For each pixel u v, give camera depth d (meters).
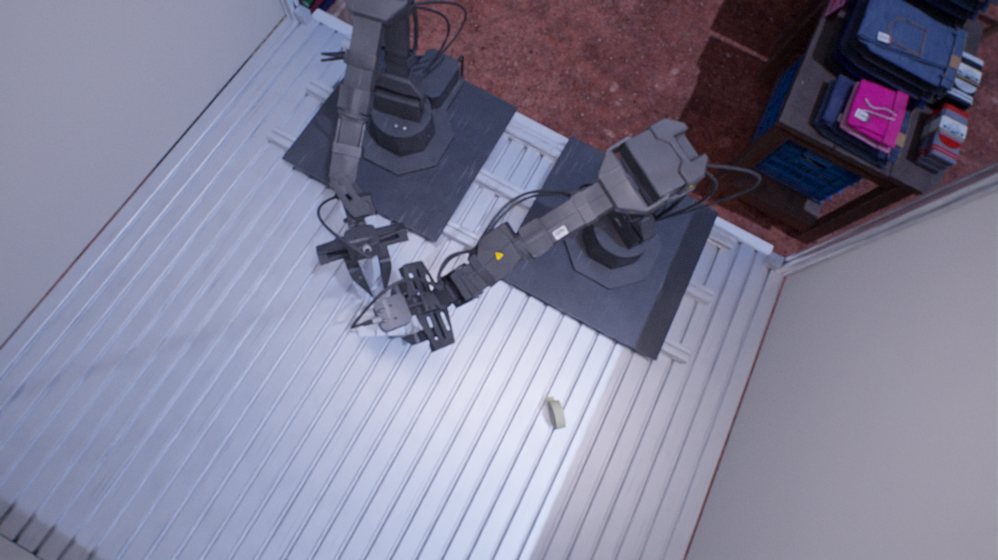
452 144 1.127
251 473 0.935
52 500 0.893
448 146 1.122
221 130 1.122
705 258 1.149
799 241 2.157
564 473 0.989
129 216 1.048
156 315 0.999
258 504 0.922
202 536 0.900
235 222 1.066
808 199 2.085
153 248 1.034
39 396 0.938
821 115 1.616
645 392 1.049
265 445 0.951
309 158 1.084
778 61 2.251
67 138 0.873
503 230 0.711
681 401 1.052
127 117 0.961
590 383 1.044
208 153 1.103
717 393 1.064
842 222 1.937
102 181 0.981
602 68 2.318
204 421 0.952
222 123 1.127
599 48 2.347
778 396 0.953
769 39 2.461
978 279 0.669
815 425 0.819
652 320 1.057
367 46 0.731
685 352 1.052
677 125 0.670
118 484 0.909
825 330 0.920
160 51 0.956
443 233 1.091
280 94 1.161
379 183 1.084
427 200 1.083
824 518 0.707
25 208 0.866
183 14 0.962
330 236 1.078
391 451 0.970
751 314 1.134
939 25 1.616
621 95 2.285
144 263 1.024
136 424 0.940
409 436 0.980
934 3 1.633
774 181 2.094
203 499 0.916
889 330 0.772
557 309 1.081
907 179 1.606
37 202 0.880
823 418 0.810
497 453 0.987
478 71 2.246
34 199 0.872
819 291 1.001
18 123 0.787
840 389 0.807
